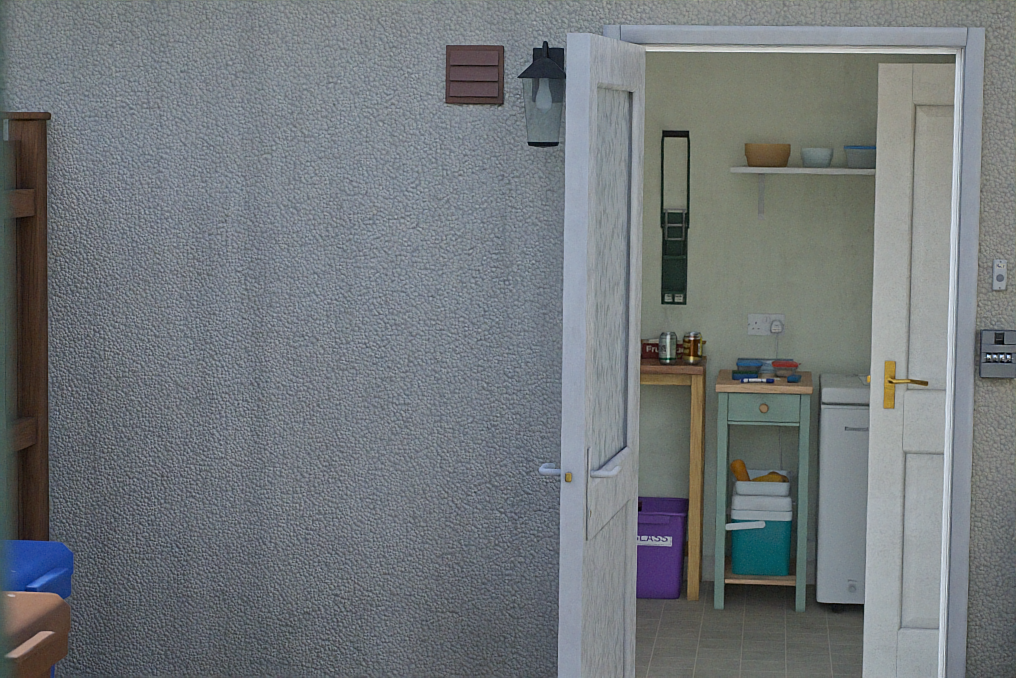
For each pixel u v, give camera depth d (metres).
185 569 6.229
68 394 6.222
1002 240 5.914
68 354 6.213
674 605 8.832
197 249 6.148
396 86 6.051
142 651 6.263
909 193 7.266
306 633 6.208
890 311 7.305
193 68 6.106
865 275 9.151
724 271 9.212
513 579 6.132
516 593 6.135
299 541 6.188
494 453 6.108
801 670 7.801
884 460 7.348
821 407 8.627
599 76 5.269
